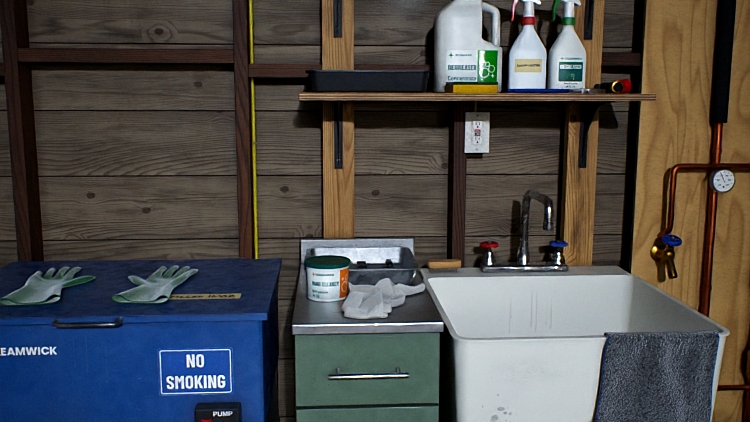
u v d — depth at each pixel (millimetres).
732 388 2165
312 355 1561
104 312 1463
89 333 1458
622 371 1531
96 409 1483
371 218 2183
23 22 2000
